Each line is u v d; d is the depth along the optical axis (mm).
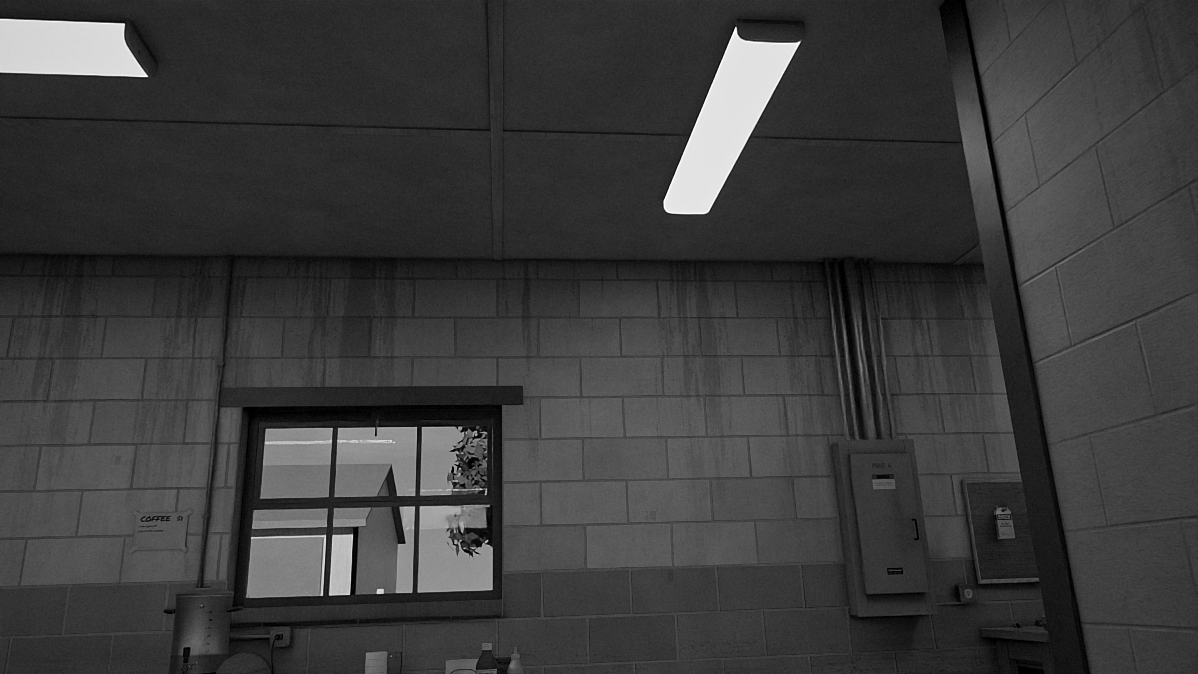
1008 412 4317
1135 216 1745
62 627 3584
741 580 3935
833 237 4136
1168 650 1660
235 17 2447
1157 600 1688
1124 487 1777
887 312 4408
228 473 3833
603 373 4152
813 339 4319
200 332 4002
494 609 3755
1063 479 1969
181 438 3856
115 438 3824
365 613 3695
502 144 3169
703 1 2445
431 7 2432
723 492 4045
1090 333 1879
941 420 4269
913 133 3202
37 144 3078
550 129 3091
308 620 3663
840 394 4189
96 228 3774
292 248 4056
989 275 2246
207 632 3280
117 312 3988
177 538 3725
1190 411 1606
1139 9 1734
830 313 4312
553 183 3499
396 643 3702
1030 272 2092
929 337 4393
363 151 3200
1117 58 1796
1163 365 1672
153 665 3577
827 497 4091
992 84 2253
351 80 2761
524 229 3930
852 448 4064
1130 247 1759
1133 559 1752
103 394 3874
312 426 4050
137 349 3949
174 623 3312
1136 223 1743
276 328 4045
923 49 2698
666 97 2915
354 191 3511
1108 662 1824
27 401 3833
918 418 4256
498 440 4122
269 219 3741
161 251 4041
